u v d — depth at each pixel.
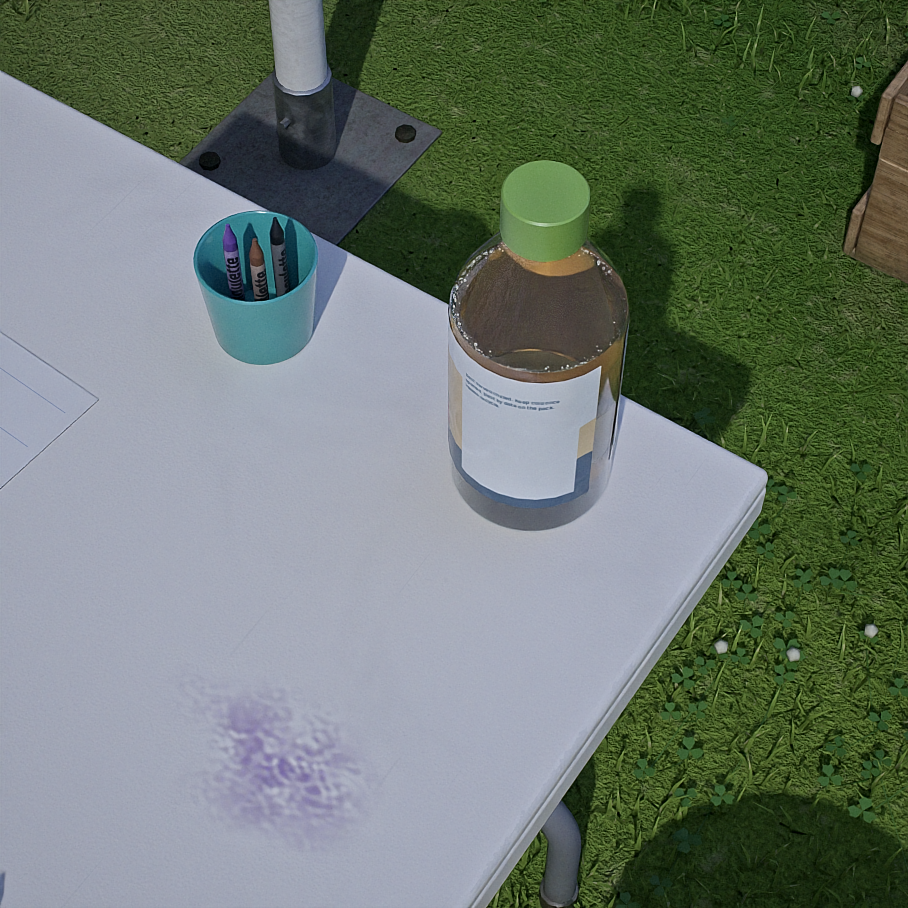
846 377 1.821
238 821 0.979
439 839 0.973
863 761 1.572
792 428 1.787
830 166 1.978
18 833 0.975
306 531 1.080
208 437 1.117
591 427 1.005
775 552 1.709
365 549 1.073
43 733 1.007
